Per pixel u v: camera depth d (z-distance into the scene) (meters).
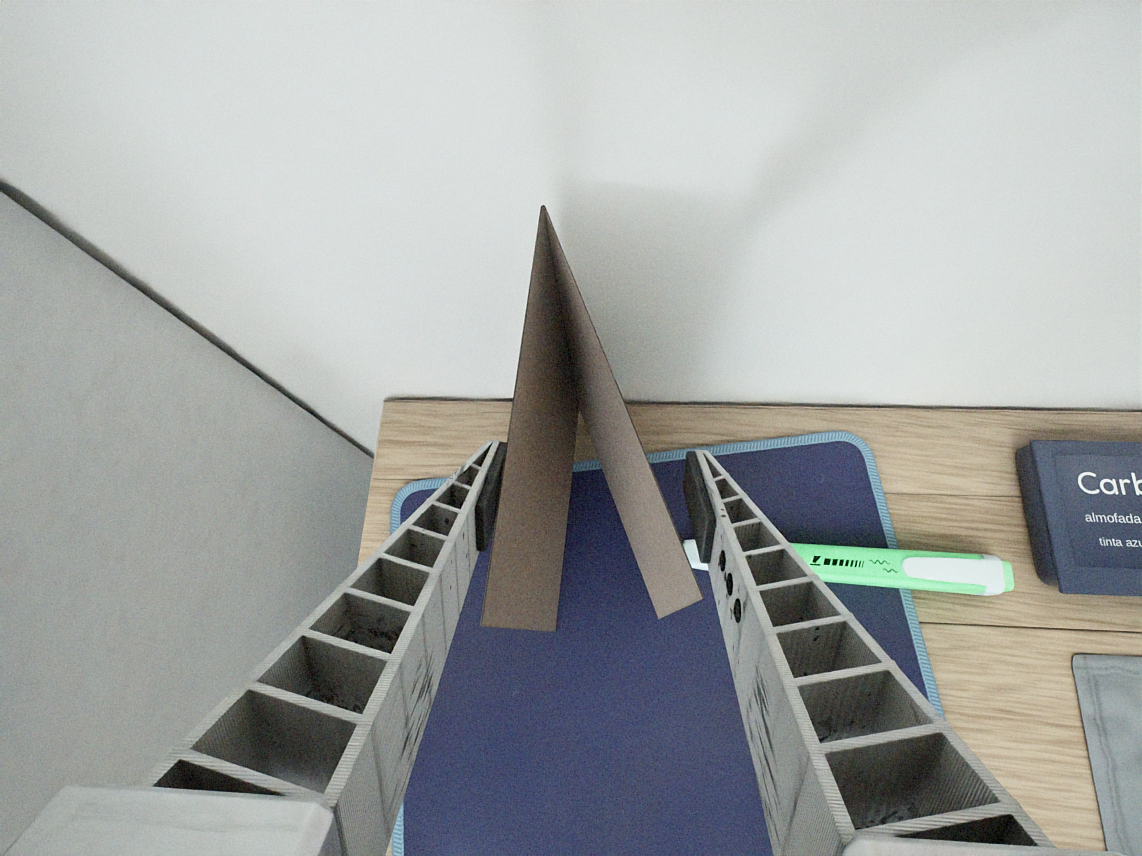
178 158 0.158
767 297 0.209
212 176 0.164
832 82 0.128
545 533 0.209
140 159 0.159
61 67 0.133
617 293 0.211
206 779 0.062
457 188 0.164
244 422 0.275
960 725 0.245
